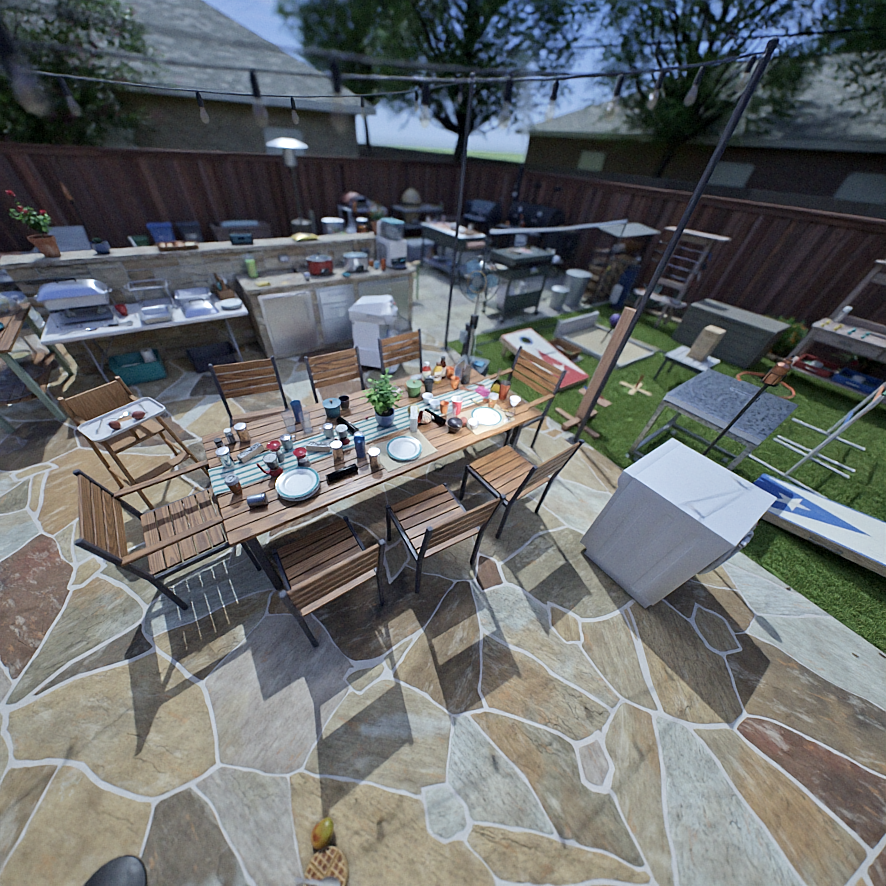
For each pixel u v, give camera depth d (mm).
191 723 1749
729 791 1676
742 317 5035
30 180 6078
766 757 1782
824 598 2454
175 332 4216
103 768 1611
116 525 1831
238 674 1916
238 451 2185
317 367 2915
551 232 7529
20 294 3890
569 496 3039
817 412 4295
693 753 1775
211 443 2226
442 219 7660
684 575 1989
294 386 4081
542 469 2130
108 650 1966
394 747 1725
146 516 2135
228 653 1990
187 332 4289
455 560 2512
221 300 3987
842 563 2661
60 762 1619
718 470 2111
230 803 1551
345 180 8668
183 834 1476
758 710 1930
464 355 4275
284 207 8335
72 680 1855
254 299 3950
